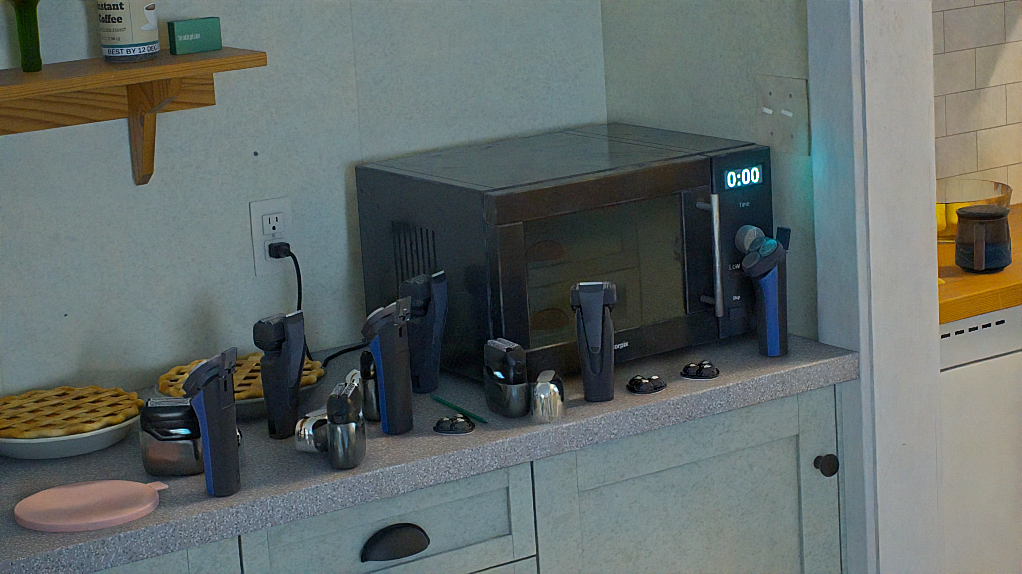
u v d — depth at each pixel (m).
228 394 2.893
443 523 3.101
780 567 3.446
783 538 3.441
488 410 3.219
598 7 3.819
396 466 2.990
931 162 3.424
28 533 2.809
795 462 3.432
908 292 3.428
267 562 2.951
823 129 3.386
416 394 3.326
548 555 3.196
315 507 2.932
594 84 3.837
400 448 3.064
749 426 3.363
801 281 3.514
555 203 3.269
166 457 2.992
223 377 2.873
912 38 3.360
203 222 3.479
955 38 4.256
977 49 4.290
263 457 3.063
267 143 3.519
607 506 3.250
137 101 3.337
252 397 3.220
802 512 3.444
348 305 3.639
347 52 3.573
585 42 3.815
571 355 3.323
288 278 3.573
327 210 3.593
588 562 3.246
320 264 3.600
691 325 3.436
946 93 4.264
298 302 3.485
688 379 3.314
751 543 3.408
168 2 3.397
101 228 3.390
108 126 3.373
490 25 3.709
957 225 3.867
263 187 3.526
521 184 3.273
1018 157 4.389
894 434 3.454
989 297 3.746
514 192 3.229
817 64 3.373
